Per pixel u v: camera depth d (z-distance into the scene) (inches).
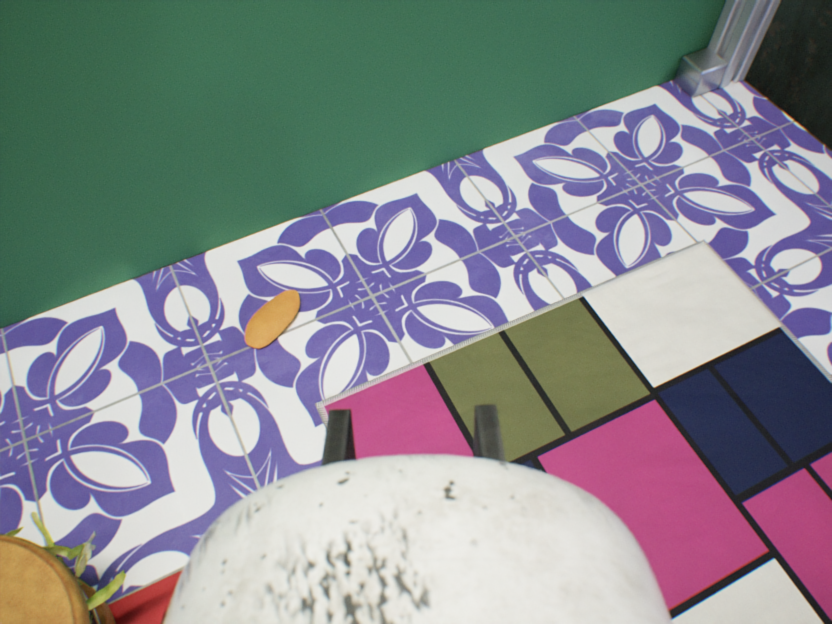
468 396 16.66
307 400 16.69
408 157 20.39
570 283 18.74
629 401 16.59
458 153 21.35
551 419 16.32
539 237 19.68
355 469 3.83
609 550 3.59
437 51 17.84
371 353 17.46
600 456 15.78
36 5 12.46
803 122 63.56
